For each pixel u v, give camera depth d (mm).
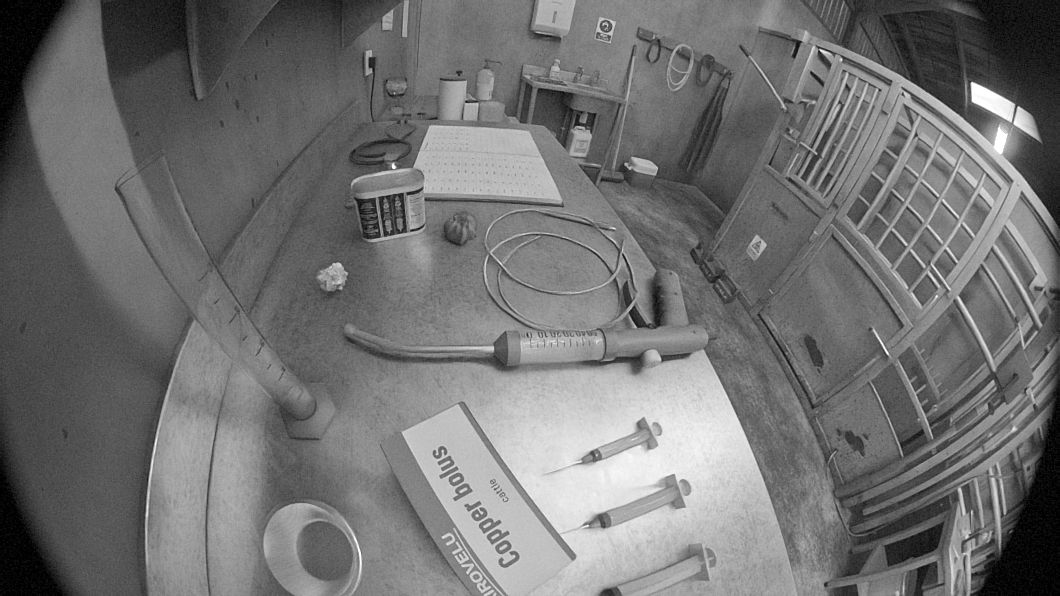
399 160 593
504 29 1814
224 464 174
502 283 387
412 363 294
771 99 1977
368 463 220
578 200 569
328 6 361
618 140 2539
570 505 223
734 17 1677
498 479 156
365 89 782
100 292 74
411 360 296
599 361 330
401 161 590
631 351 315
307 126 438
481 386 290
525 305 368
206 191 203
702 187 3247
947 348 630
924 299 862
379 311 329
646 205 2624
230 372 235
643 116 2586
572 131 2381
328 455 215
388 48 984
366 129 724
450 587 163
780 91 1838
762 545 188
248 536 141
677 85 2328
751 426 1239
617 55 2079
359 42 615
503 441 256
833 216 1109
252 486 173
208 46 117
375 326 315
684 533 207
